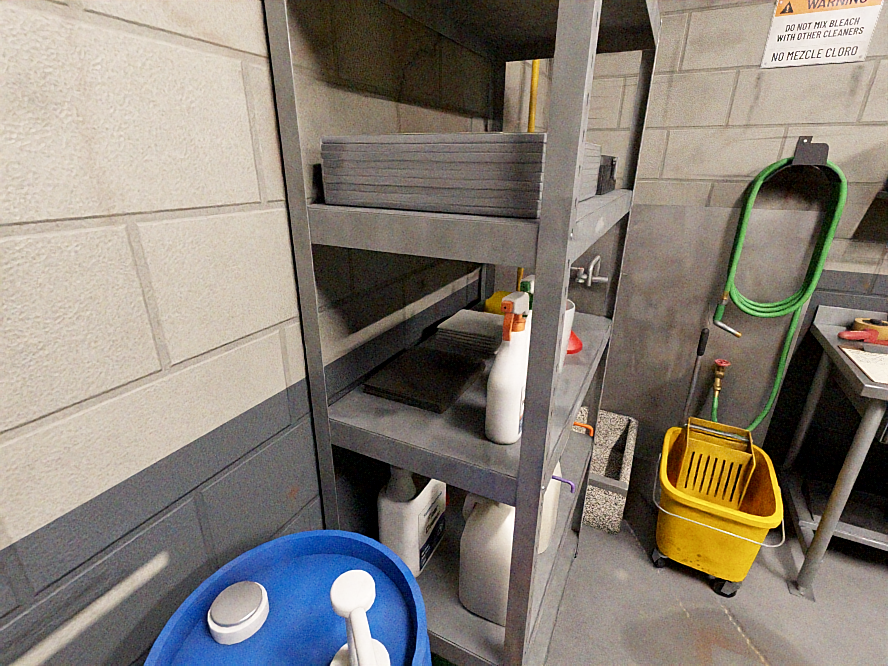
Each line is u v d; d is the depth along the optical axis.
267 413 0.782
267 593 0.663
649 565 1.762
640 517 1.997
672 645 1.475
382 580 0.686
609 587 1.669
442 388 0.928
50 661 0.539
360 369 1.016
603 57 1.877
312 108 0.755
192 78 0.569
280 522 0.862
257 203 0.688
